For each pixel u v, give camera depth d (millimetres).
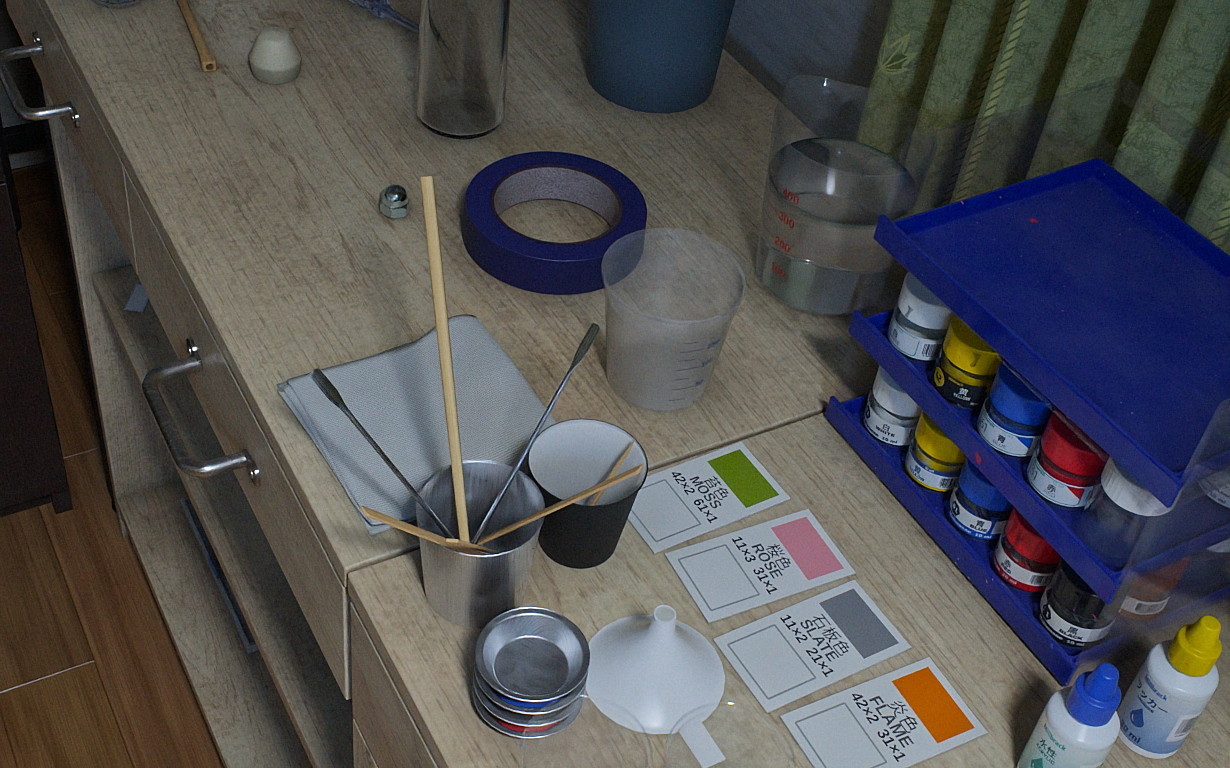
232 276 874
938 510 771
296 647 1165
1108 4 808
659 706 672
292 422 793
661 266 922
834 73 1146
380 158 975
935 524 768
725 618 725
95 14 1069
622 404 828
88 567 1681
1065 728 635
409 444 782
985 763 679
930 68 1004
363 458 771
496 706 664
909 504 784
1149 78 793
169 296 948
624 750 635
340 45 1072
